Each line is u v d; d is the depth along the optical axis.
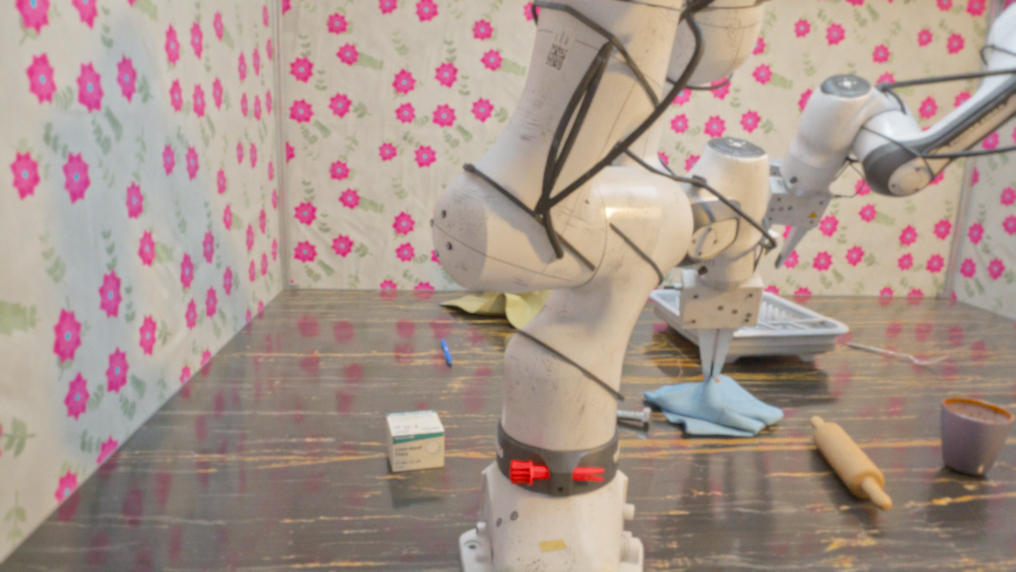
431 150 1.674
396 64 1.620
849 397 1.104
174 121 1.008
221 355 1.204
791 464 0.865
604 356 0.576
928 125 1.773
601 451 0.594
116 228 0.834
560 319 0.607
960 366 1.280
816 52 1.702
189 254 1.080
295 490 0.763
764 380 1.174
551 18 0.497
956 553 0.676
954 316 1.673
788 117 1.734
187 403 0.990
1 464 0.611
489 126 1.673
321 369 1.154
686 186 0.764
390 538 0.680
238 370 1.133
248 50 1.375
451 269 0.534
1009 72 0.840
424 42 1.614
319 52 1.597
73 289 0.736
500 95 1.658
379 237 1.712
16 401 0.634
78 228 0.745
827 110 0.971
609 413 0.599
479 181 0.516
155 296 0.953
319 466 0.821
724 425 0.965
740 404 0.977
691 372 1.203
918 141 0.917
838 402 1.081
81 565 0.612
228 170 1.268
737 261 0.832
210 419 0.939
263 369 1.143
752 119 1.727
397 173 1.679
